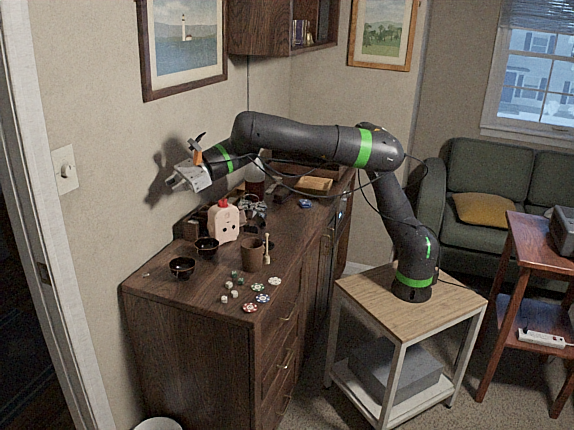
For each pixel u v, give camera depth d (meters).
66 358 1.141
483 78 2.884
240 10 1.544
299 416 1.775
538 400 1.842
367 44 2.179
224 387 1.284
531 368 2.029
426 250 1.457
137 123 1.229
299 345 1.720
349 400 1.860
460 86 2.961
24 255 0.994
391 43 2.137
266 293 1.247
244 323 1.140
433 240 1.473
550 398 1.849
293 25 1.739
